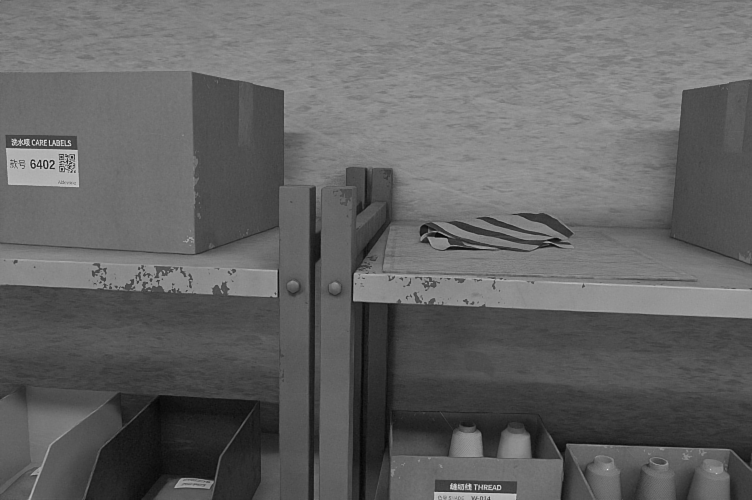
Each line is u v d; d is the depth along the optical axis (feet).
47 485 2.686
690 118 2.946
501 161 3.527
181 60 3.615
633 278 2.134
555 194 3.525
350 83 3.545
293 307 2.175
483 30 3.438
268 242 2.722
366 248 3.647
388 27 3.483
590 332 3.614
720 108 2.685
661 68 3.379
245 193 2.803
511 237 2.781
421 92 3.515
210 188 2.486
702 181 2.826
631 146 3.450
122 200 2.422
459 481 2.751
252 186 2.872
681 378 3.602
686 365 3.589
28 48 3.690
